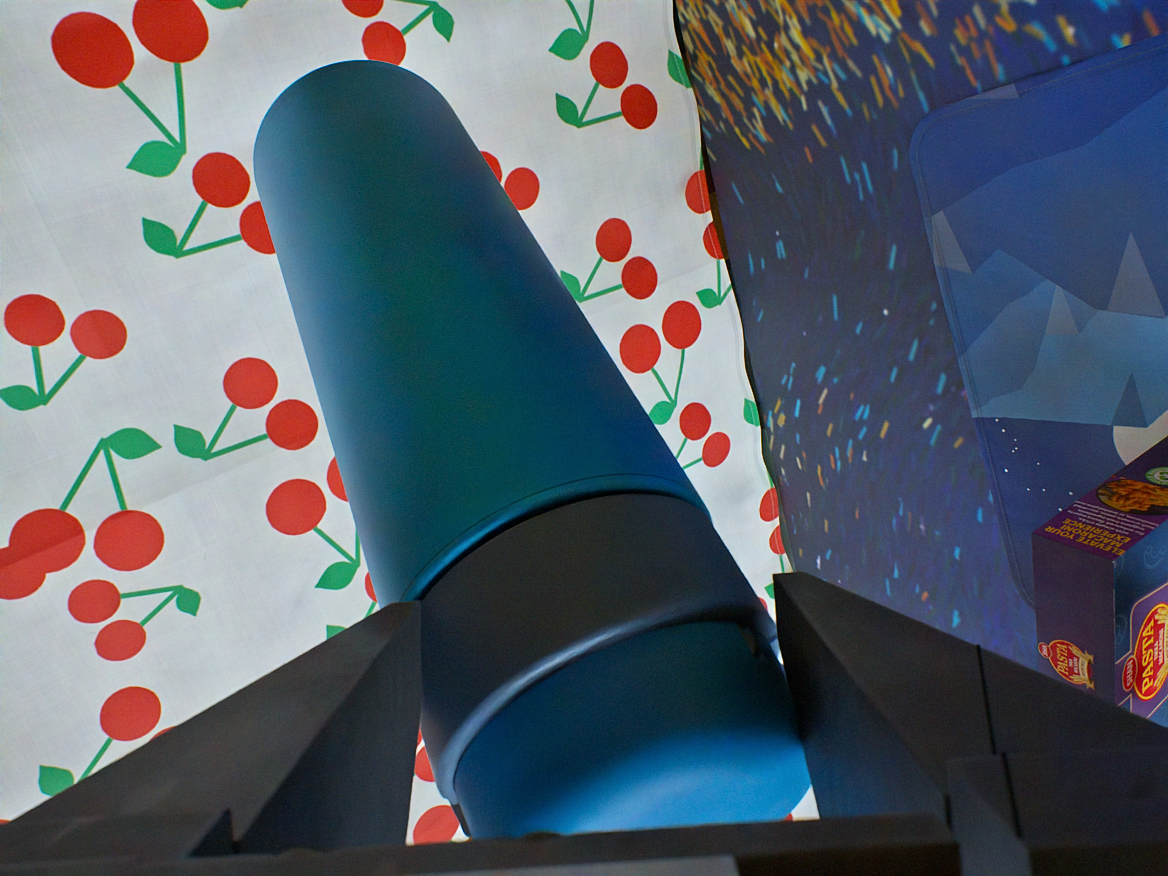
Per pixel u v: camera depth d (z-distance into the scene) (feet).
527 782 0.411
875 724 0.300
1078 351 1.611
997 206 1.626
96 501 1.713
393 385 0.562
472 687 0.438
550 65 2.014
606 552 0.455
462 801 0.459
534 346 0.564
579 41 2.033
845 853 0.176
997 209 1.629
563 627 0.429
